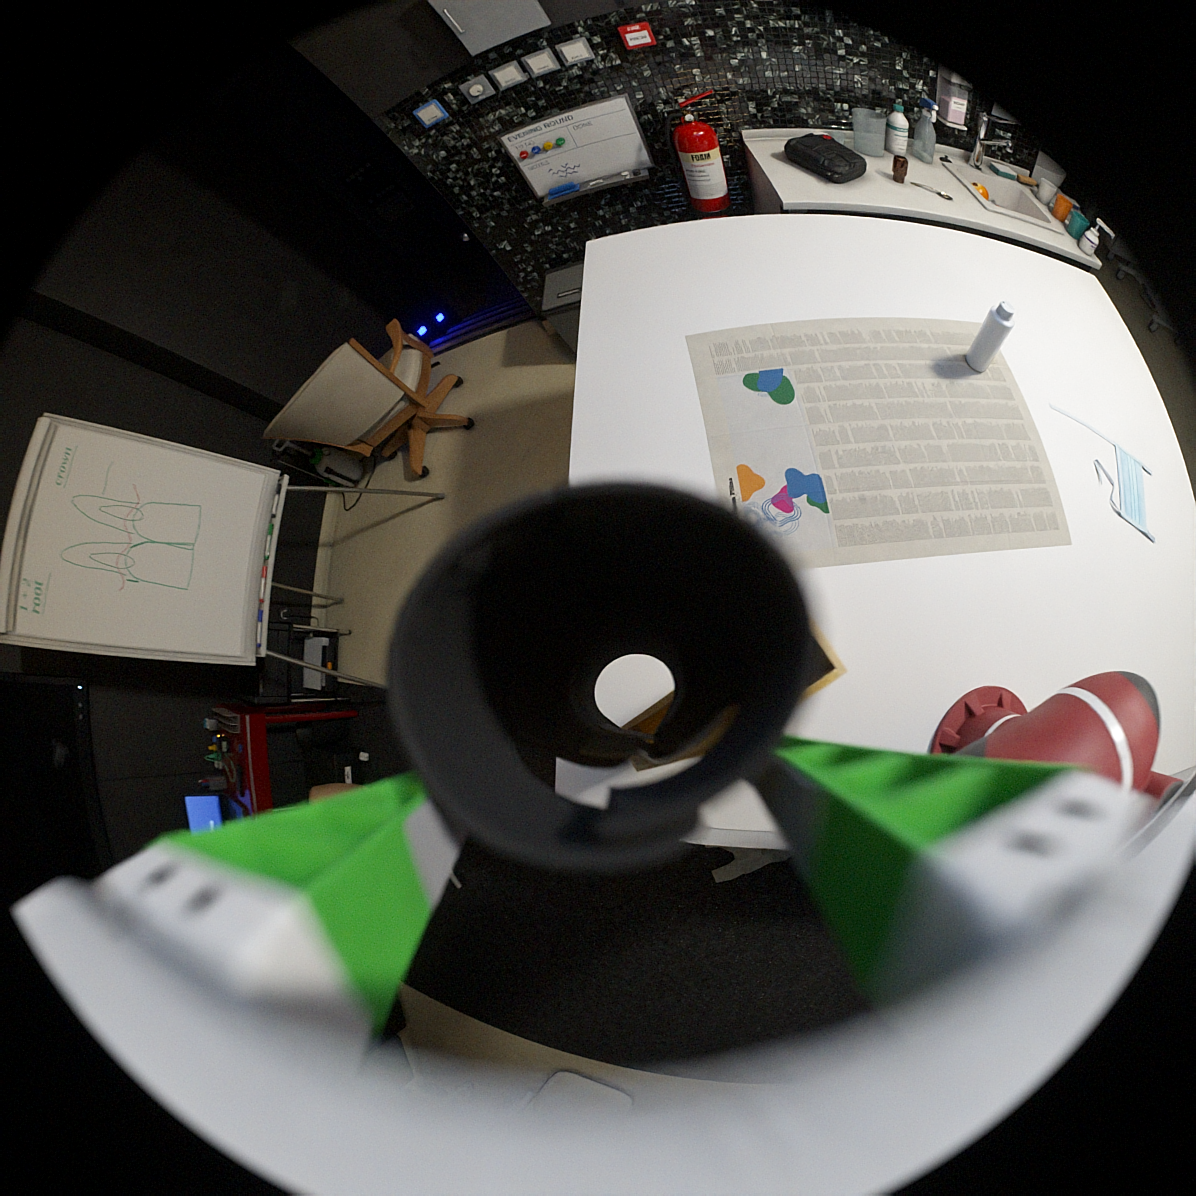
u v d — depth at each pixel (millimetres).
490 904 1679
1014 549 434
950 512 485
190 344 1052
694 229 692
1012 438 434
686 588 111
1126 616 312
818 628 61
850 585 543
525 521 69
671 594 123
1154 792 86
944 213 471
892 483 526
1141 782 98
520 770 107
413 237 3027
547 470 1796
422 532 2026
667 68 462
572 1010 1465
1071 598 378
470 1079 1607
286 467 1956
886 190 534
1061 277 317
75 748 729
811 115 522
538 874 1611
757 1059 1107
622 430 698
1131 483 297
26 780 439
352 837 61
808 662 61
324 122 1270
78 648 598
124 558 750
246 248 1117
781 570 64
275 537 1206
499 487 1879
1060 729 164
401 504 2114
